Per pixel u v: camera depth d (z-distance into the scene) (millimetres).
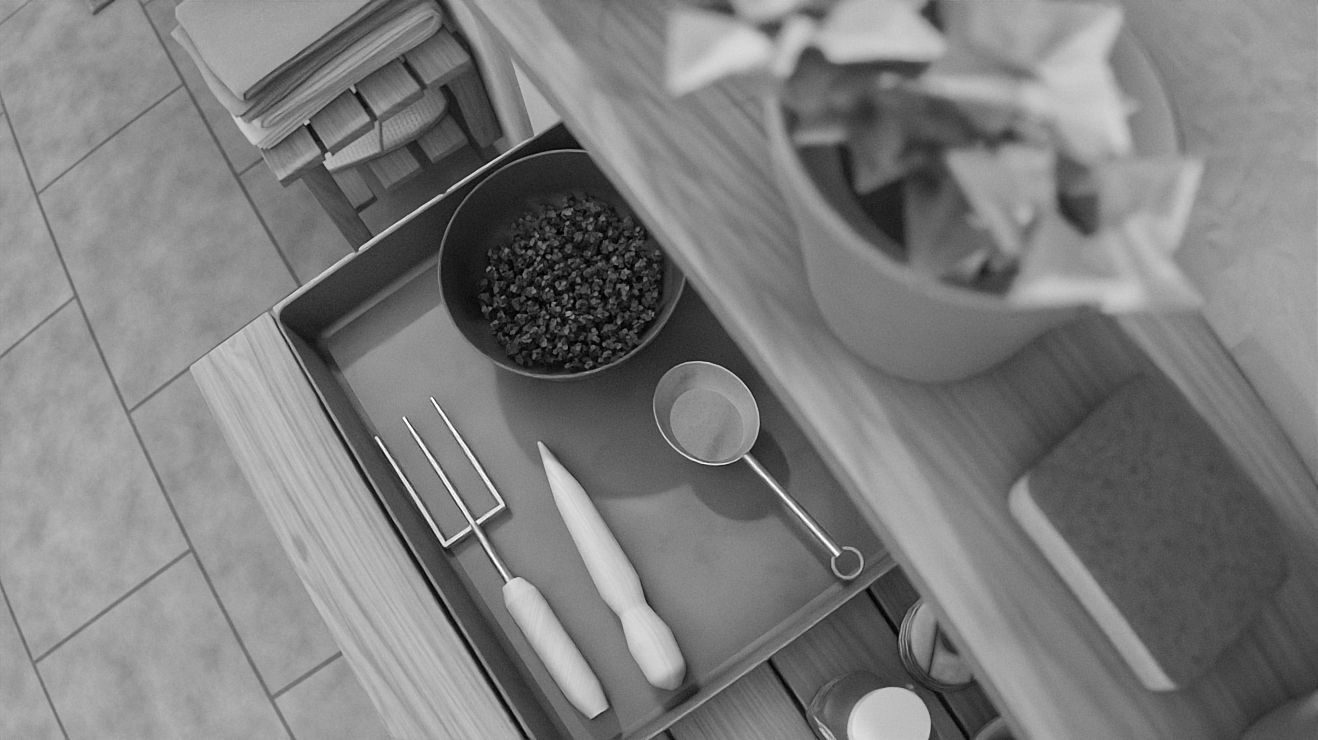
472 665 818
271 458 886
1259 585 308
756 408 795
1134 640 321
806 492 810
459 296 840
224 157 2003
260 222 1949
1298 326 310
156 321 1930
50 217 2042
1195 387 360
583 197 861
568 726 792
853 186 306
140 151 2044
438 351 883
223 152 2007
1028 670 345
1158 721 332
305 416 891
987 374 374
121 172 2038
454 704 812
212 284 1930
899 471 370
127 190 2023
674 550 814
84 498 1861
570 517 808
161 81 2086
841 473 383
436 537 837
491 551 816
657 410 811
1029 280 186
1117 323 371
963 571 358
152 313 1936
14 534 1867
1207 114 296
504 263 865
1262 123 272
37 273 2010
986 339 305
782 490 778
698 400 837
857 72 219
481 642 776
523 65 446
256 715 1711
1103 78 170
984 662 349
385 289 902
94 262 1991
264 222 1947
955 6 212
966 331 284
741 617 794
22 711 1775
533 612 790
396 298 901
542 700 798
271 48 1327
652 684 770
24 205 2064
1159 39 296
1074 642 345
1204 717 329
